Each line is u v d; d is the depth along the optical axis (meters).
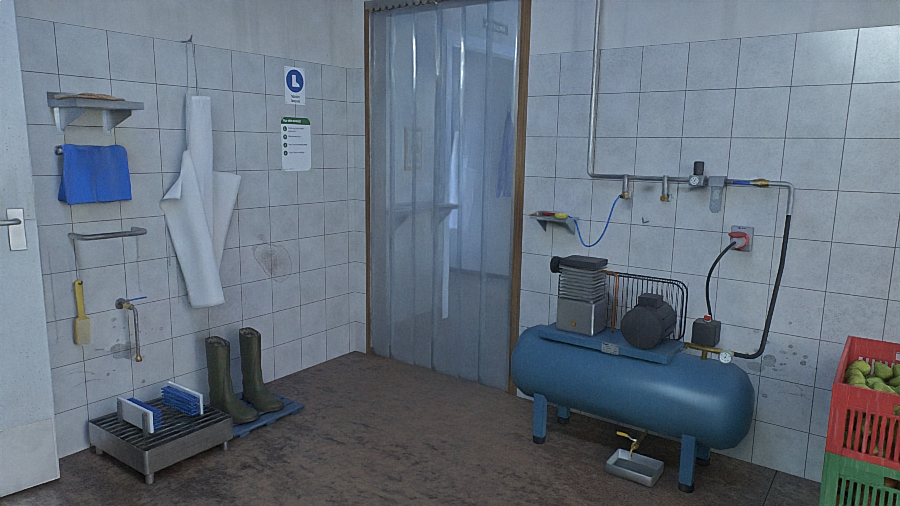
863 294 2.412
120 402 2.659
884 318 2.384
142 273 2.874
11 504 2.342
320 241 3.743
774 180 2.539
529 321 3.296
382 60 3.755
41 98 2.467
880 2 2.276
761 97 2.529
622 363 2.609
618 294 2.988
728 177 2.638
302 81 3.497
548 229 3.162
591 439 2.918
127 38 2.706
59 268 2.587
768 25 2.488
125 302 2.776
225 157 3.156
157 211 2.898
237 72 3.159
